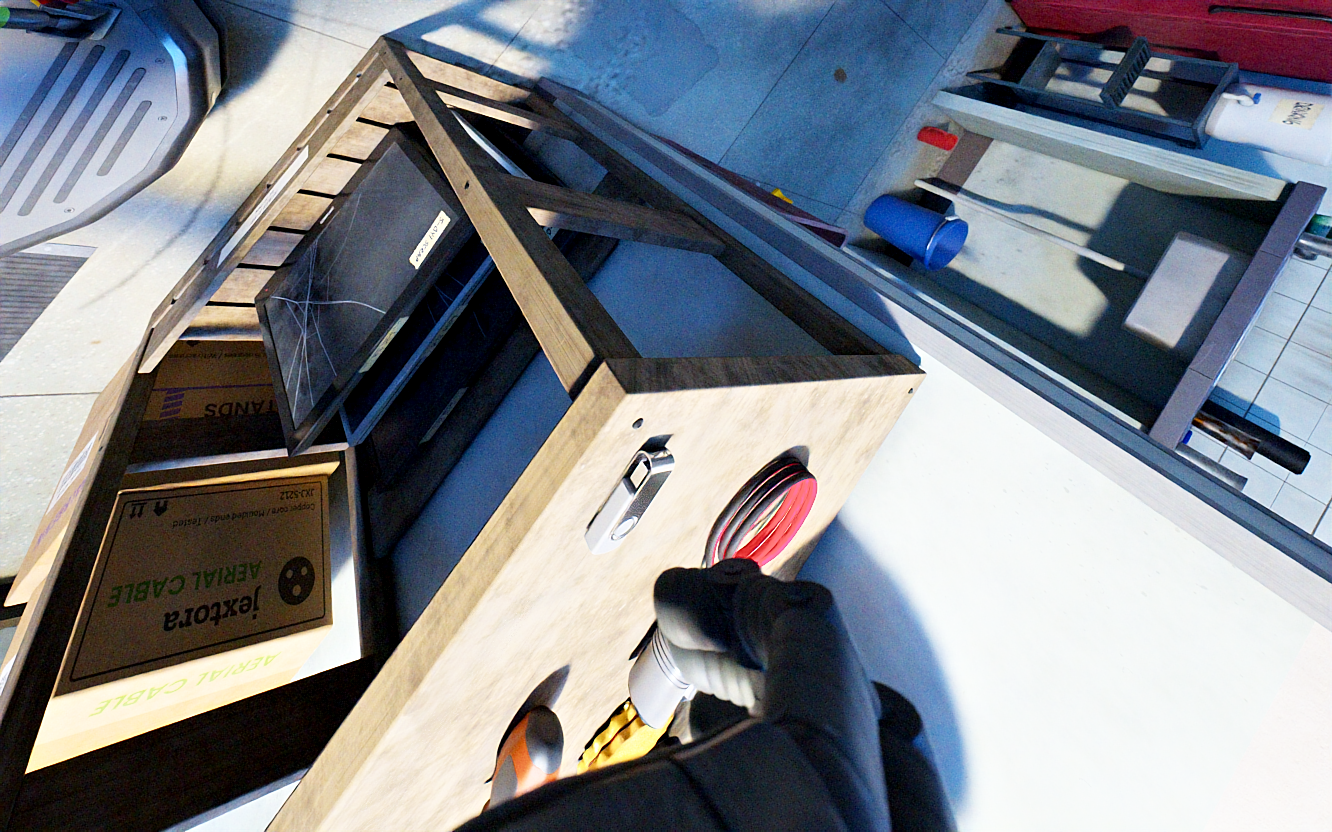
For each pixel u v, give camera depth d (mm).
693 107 1295
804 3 1395
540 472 203
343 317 673
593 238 652
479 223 338
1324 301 1355
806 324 423
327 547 633
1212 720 240
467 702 202
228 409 734
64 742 445
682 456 231
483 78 912
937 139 1899
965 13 1872
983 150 2096
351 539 622
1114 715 257
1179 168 1388
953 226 1847
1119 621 270
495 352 652
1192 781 235
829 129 1642
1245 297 1173
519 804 56
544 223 385
